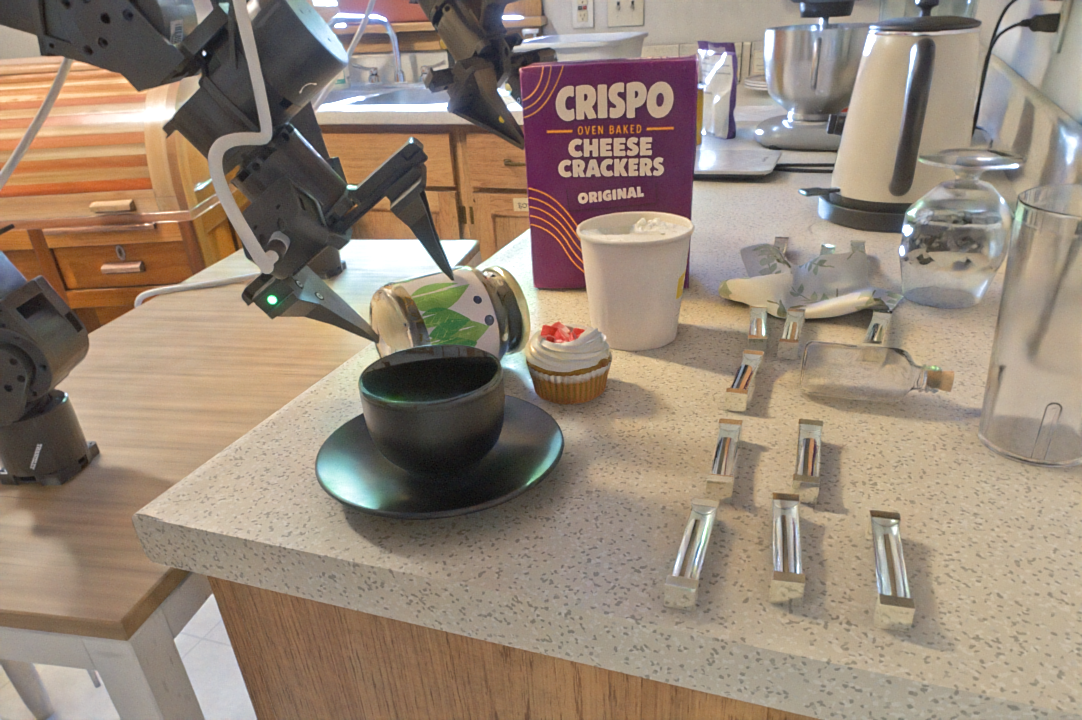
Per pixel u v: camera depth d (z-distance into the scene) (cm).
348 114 226.9
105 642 49.1
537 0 251.7
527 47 208.6
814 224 98.9
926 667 35.4
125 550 54.3
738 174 121.1
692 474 50.3
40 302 59.7
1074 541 42.6
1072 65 101.8
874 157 92.7
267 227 47.5
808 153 138.2
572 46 204.6
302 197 48.8
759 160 125.3
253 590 49.3
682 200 75.5
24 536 56.4
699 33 241.9
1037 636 36.7
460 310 58.7
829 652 36.5
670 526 45.6
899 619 37.1
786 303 74.1
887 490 47.6
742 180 122.5
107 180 177.5
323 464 49.7
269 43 47.3
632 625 39.2
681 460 51.8
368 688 50.2
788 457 51.5
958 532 43.8
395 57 267.6
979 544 42.8
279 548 46.0
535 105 73.1
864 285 74.3
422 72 266.4
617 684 41.9
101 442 68.3
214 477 52.9
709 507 44.5
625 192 75.7
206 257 186.9
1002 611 38.3
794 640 37.3
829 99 137.6
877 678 35.5
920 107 82.9
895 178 87.3
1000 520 44.5
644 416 57.4
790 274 74.1
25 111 177.3
